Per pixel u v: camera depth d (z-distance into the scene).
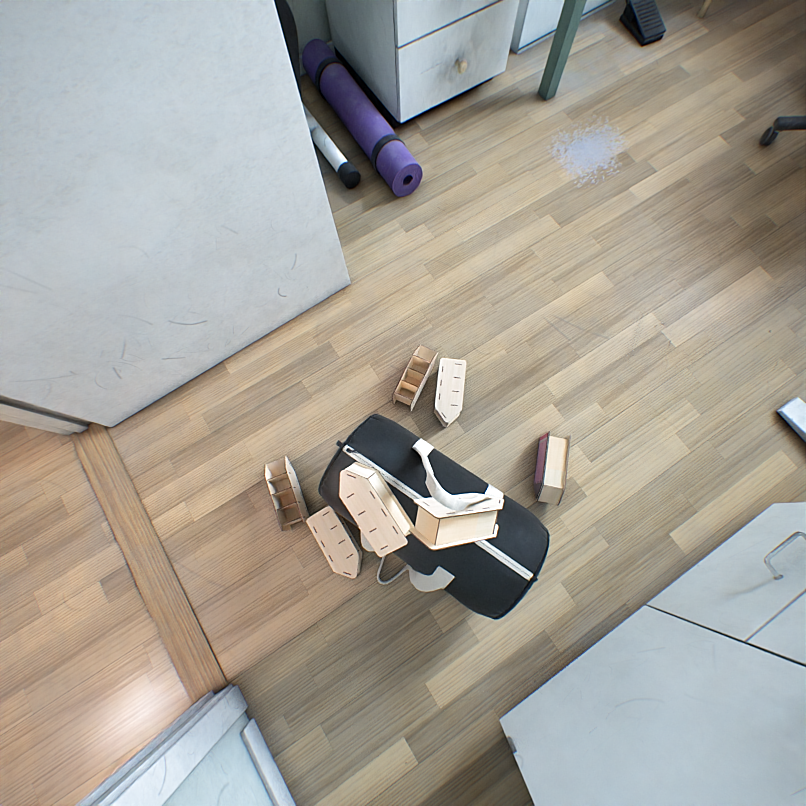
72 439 1.031
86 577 0.949
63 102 0.477
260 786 0.792
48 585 0.945
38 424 0.943
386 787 0.844
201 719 0.741
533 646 0.914
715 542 0.973
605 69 1.370
